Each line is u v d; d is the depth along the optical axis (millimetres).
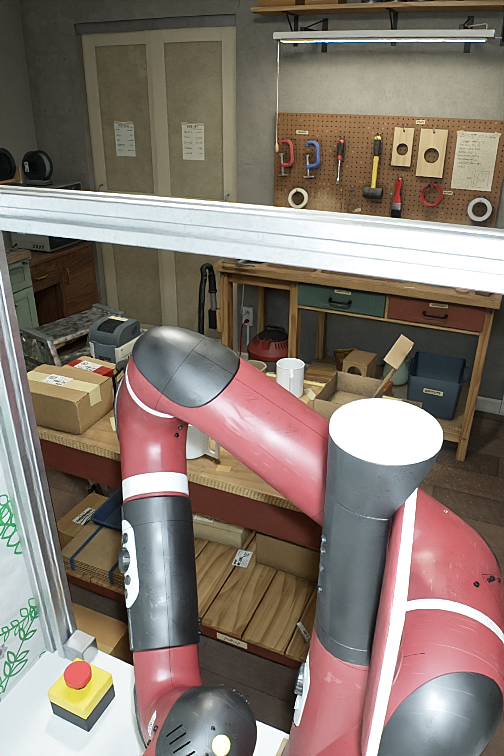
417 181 3048
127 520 741
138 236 537
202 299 3076
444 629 528
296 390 1764
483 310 2613
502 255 412
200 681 698
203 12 3146
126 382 709
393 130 2991
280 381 1761
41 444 1693
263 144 3323
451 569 595
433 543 628
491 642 529
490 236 416
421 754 477
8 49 3560
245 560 1950
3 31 3495
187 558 732
